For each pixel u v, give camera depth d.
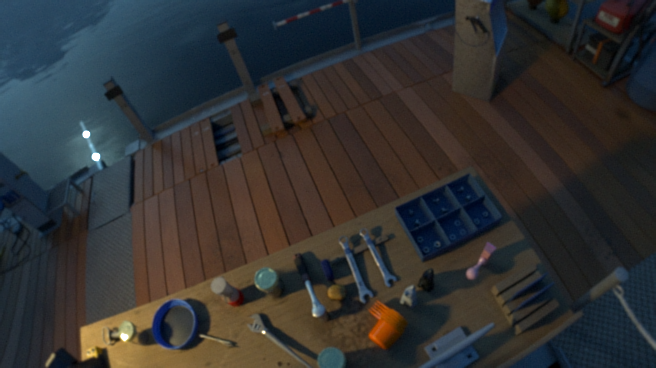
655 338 1.283
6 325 2.164
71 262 2.402
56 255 2.487
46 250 2.553
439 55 2.871
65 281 2.305
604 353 1.307
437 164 2.212
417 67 2.810
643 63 1.950
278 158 2.531
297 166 2.448
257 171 2.501
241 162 2.612
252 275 1.148
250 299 1.099
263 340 1.011
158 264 2.218
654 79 1.893
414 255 1.070
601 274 1.538
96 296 2.158
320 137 2.562
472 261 1.014
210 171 2.607
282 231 2.171
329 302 1.042
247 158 2.598
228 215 2.330
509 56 2.699
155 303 1.154
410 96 2.621
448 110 2.461
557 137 2.120
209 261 2.153
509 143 2.183
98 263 2.327
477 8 1.889
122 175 2.830
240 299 1.079
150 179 2.717
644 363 1.241
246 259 2.110
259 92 2.897
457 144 2.269
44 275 2.389
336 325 0.996
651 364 1.234
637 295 1.407
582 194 1.840
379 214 1.181
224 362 0.990
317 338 0.985
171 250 2.262
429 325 0.937
